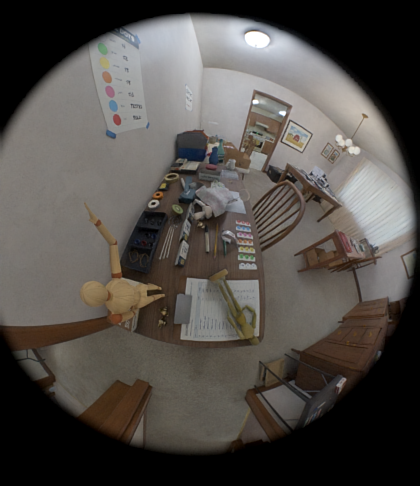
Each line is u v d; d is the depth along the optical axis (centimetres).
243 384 36.4
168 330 23.7
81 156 12.2
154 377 40.9
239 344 21.2
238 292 30.6
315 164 162.9
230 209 50.7
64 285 11.6
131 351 53.7
